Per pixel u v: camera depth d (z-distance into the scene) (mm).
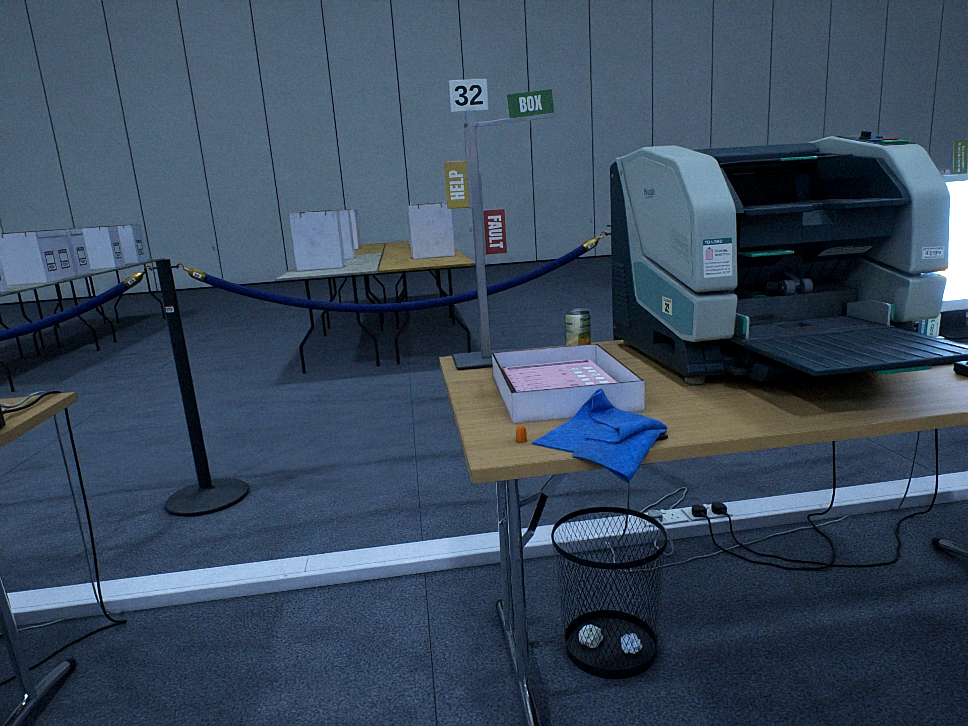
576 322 1682
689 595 1858
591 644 1650
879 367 1081
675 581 1929
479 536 2175
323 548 2256
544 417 1222
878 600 1777
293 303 2560
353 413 3732
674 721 1421
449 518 2410
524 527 2307
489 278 9772
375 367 4778
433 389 4107
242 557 2232
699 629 1712
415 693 1555
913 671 1515
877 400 1208
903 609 1733
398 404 3845
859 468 2589
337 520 2454
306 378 4596
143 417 3931
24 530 2543
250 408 3966
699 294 1269
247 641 1787
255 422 3690
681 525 2157
